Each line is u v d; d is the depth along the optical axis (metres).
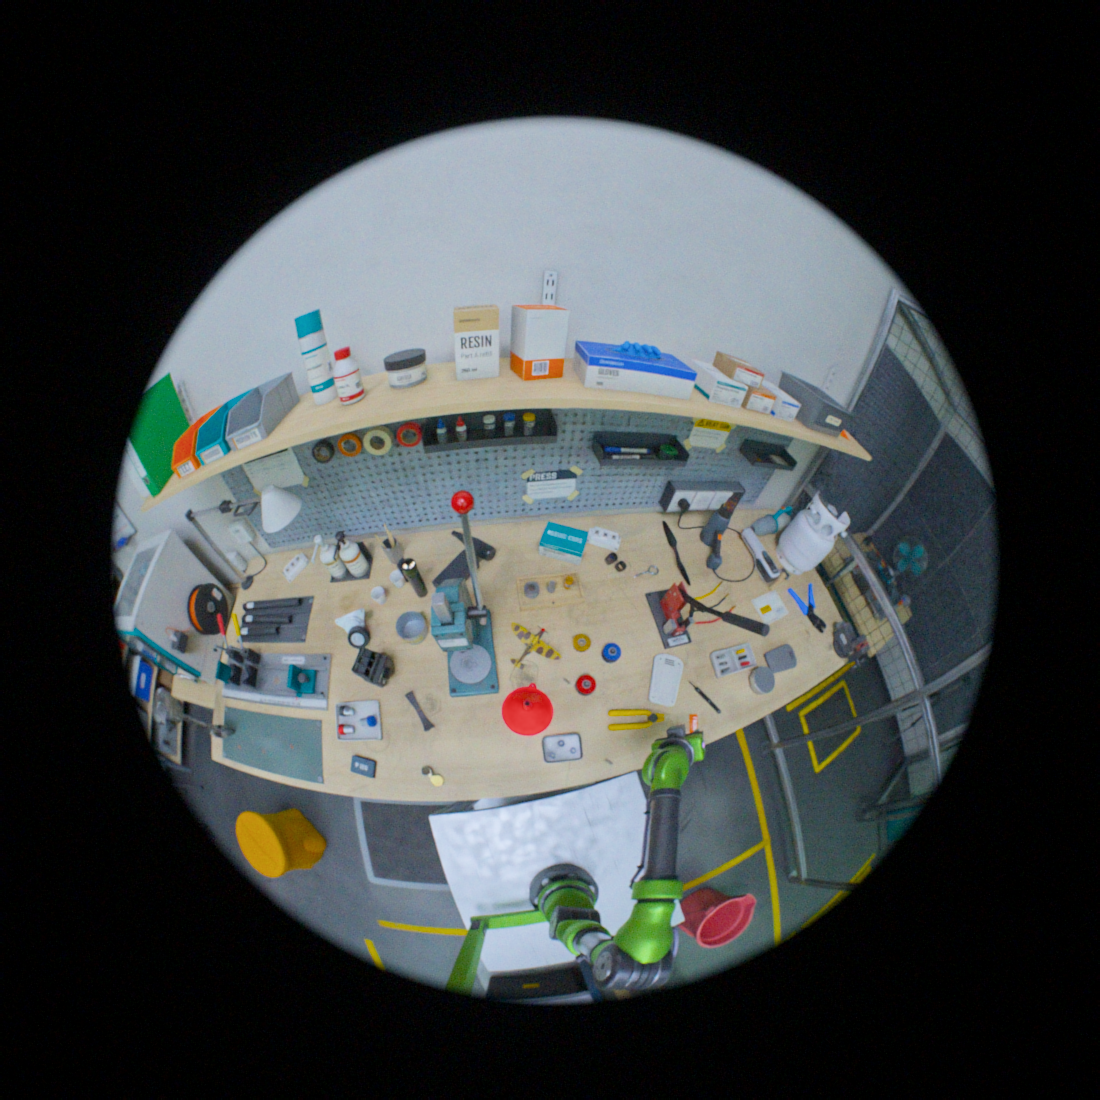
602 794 0.632
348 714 0.568
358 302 0.377
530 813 0.590
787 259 0.347
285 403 0.391
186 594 0.524
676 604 0.761
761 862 0.862
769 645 0.801
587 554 0.956
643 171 0.221
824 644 0.806
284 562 0.820
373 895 0.669
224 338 0.261
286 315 0.319
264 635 0.649
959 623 0.752
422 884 0.793
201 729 0.860
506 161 0.196
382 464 0.694
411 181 0.189
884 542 1.569
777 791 1.149
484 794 0.530
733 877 0.835
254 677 0.547
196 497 0.519
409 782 0.518
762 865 0.846
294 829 0.678
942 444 0.795
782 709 1.483
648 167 0.210
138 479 0.292
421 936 0.557
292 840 0.602
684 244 0.373
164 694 0.223
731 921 0.544
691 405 0.485
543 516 1.023
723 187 0.218
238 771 0.834
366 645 0.689
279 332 0.341
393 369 0.402
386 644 0.716
